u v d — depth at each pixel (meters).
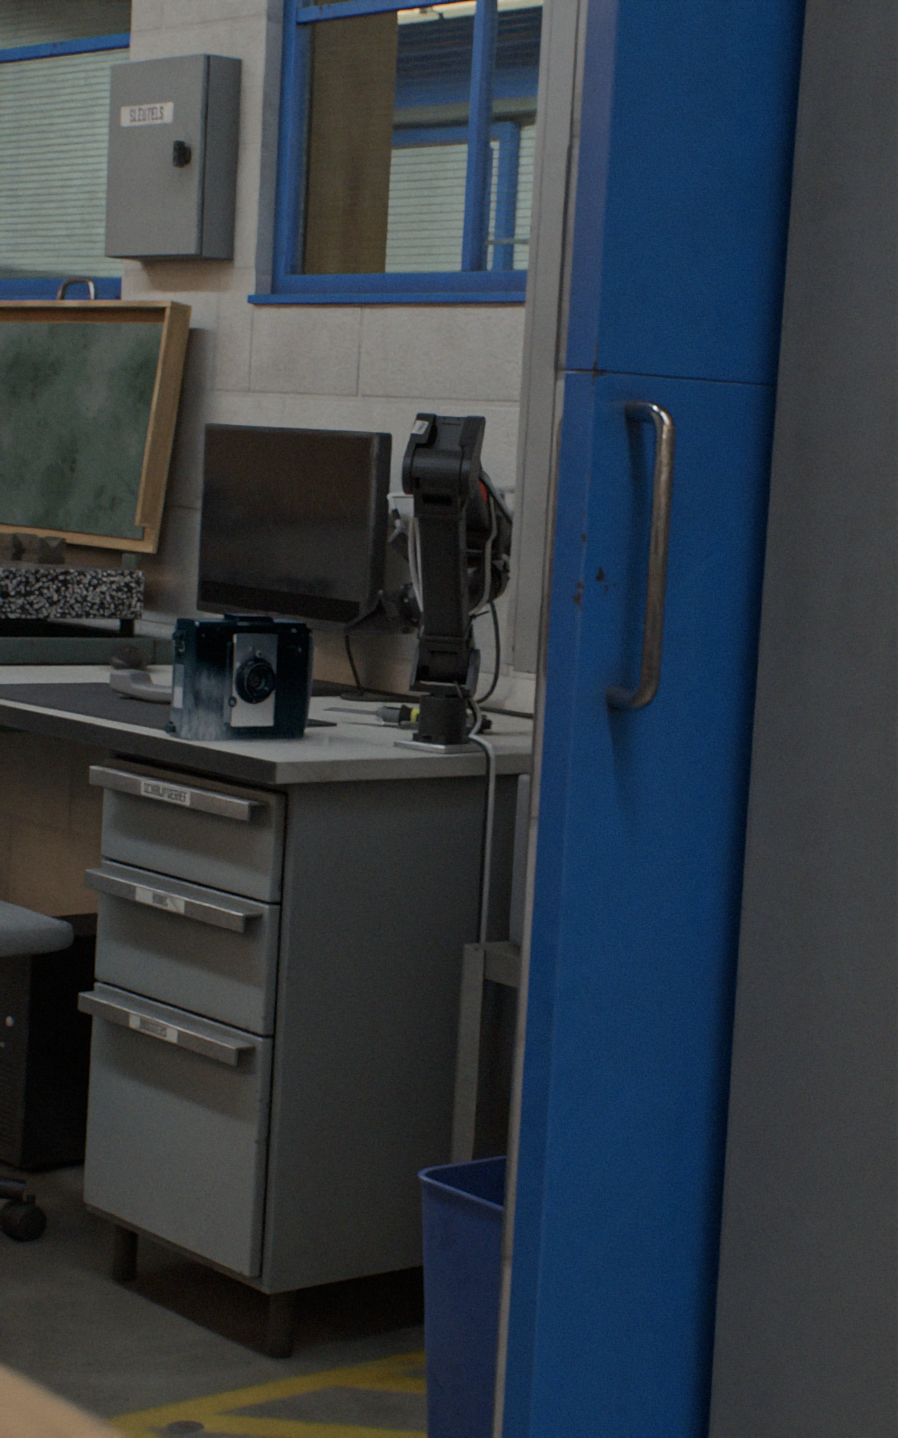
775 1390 2.370
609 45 2.236
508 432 4.018
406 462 3.364
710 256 2.324
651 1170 2.401
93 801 4.915
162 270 4.715
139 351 4.651
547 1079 2.317
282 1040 3.351
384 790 3.407
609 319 2.260
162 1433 3.155
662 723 2.350
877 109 2.255
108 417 4.704
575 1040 2.327
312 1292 3.694
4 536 4.687
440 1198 2.757
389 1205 3.488
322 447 4.096
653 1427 2.437
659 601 2.263
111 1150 3.619
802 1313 2.344
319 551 4.106
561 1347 2.355
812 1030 2.327
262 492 4.237
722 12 2.301
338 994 3.397
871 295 2.262
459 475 3.350
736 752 2.411
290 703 3.520
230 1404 3.258
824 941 2.314
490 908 3.540
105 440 4.704
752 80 2.332
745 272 2.352
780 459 2.344
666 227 2.289
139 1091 3.565
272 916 3.342
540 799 2.317
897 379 2.242
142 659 4.371
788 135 2.366
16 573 4.428
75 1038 4.225
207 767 3.382
